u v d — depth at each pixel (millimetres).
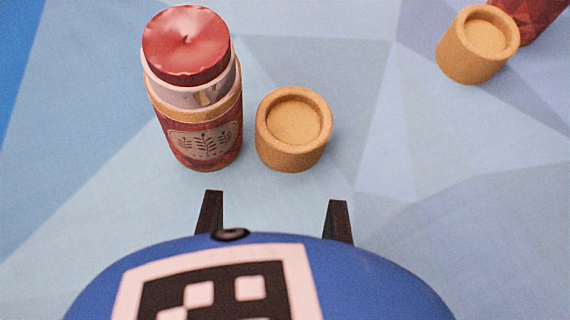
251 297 57
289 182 158
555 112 180
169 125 125
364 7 193
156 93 114
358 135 168
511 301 149
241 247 65
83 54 172
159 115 123
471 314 146
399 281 67
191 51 106
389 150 167
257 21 185
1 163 152
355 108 173
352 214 156
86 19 178
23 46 171
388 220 156
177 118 118
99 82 167
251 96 171
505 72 186
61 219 146
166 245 70
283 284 59
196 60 104
